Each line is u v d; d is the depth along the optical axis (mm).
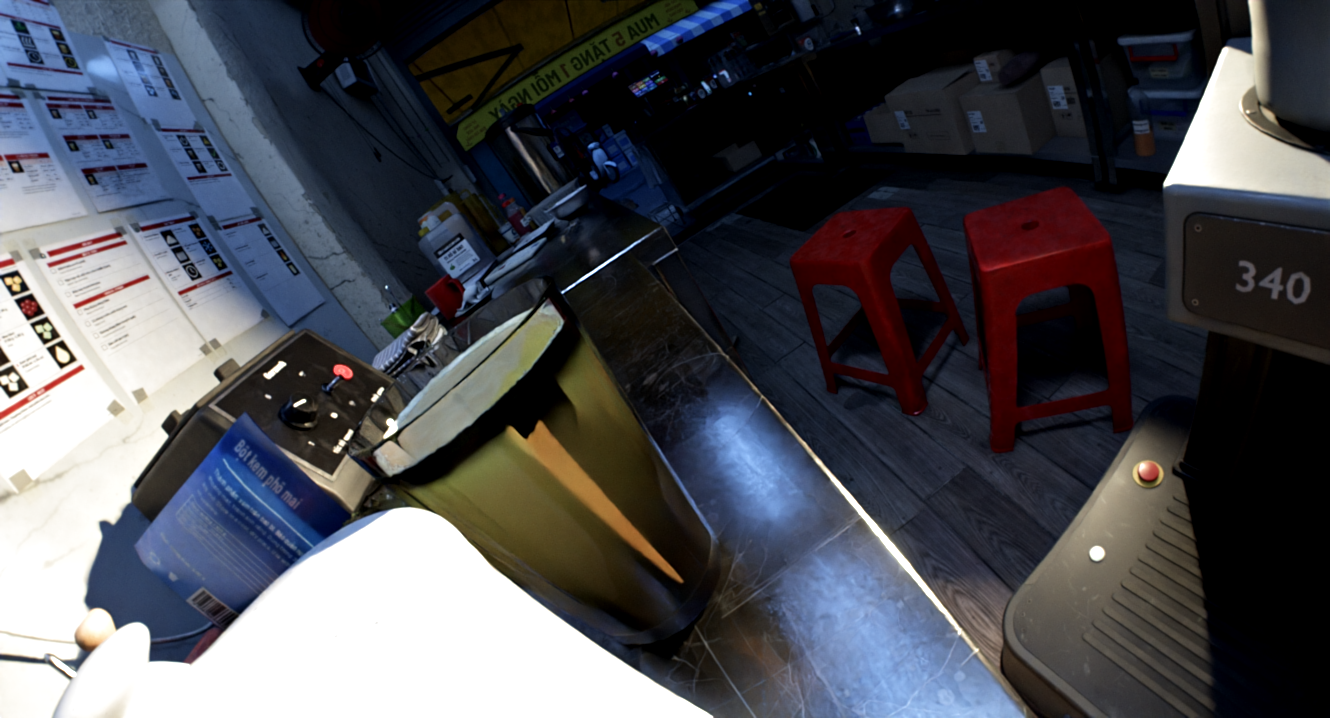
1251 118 110
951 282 1421
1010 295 702
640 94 3491
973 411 1000
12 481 231
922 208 1924
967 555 749
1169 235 141
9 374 265
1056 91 1310
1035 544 672
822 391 1395
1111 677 301
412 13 2730
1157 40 815
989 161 1898
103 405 393
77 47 460
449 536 65
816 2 2990
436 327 870
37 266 340
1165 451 433
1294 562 214
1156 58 846
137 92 627
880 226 1055
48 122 386
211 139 864
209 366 627
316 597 57
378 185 1892
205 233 743
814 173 3194
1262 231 94
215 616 293
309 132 1461
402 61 2830
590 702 54
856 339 1495
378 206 1774
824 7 2994
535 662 52
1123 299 902
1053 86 1309
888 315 1017
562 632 69
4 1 287
